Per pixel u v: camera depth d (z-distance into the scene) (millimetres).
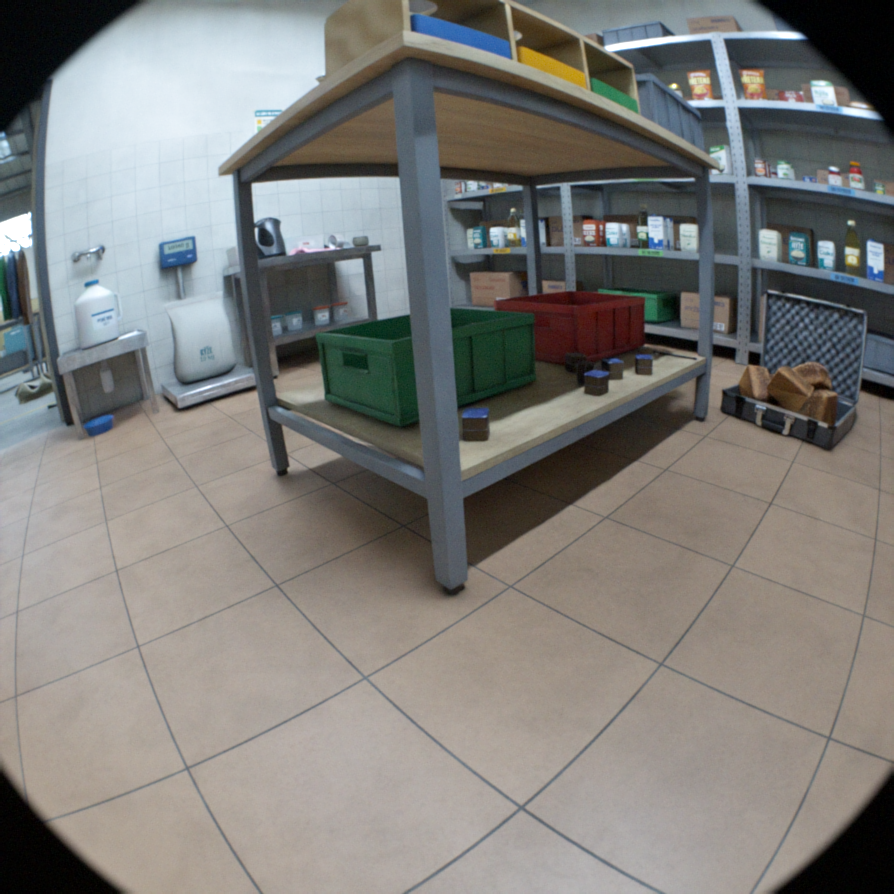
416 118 528
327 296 3037
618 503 1055
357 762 513
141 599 810
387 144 1011
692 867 316
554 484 1164
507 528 1003
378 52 480
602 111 744
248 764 497
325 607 804
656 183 2272
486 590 825
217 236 2432
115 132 1765
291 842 395
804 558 768
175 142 2041
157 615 769
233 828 401
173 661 663
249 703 598
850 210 1674
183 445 1617
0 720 446
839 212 1734
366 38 517
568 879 341
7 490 1346
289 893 329
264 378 1205
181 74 1865
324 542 997
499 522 1027
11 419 2559
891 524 792
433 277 621
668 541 899
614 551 892
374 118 776
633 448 1321
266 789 463
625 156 1167
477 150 1157
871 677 463
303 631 747
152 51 1663
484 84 585
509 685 624
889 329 1735
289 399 1213
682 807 396
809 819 311
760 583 734
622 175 1366
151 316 2309
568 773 477
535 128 914
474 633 729
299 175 1102
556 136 985
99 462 1535
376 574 888
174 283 2347
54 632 685
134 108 1776
